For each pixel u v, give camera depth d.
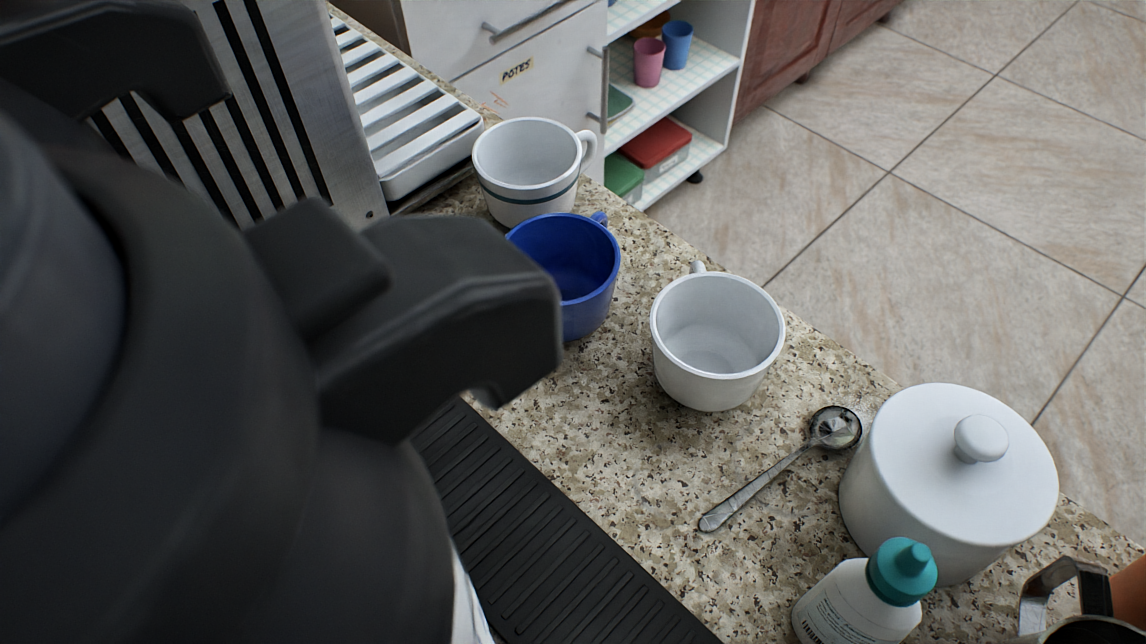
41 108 0.222
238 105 0.397
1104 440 1.441
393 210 0.549
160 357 0.092
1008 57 2.224
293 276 0.128
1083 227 1.791
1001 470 0.360
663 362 0.428
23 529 0.078
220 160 0.408
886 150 1.973
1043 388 1.515
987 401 0.387
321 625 0.124
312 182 0.462
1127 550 0.409
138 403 0.088
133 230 0.104
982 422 0.351
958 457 0.363
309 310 0.125
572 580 0.398
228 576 0.093
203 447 0.090
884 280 1.697
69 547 0.079
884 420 0.381
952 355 1.568
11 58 0.213
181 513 0.086
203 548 0.088
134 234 0.104
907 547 0.286
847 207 1.843
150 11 0.234
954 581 0.389
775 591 0.398
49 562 0.078
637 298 0.523
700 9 1.622
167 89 0.251
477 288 0.151
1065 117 2.047
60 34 0.219
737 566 0.406
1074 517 0.421
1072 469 1.405
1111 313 1.630
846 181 1.901
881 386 0.476
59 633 0.076
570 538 0.413
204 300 0.101
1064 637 0.327
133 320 0.094
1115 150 1.960
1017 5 2.399
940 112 2.068
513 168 0.577
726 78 1.684
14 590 0.076
